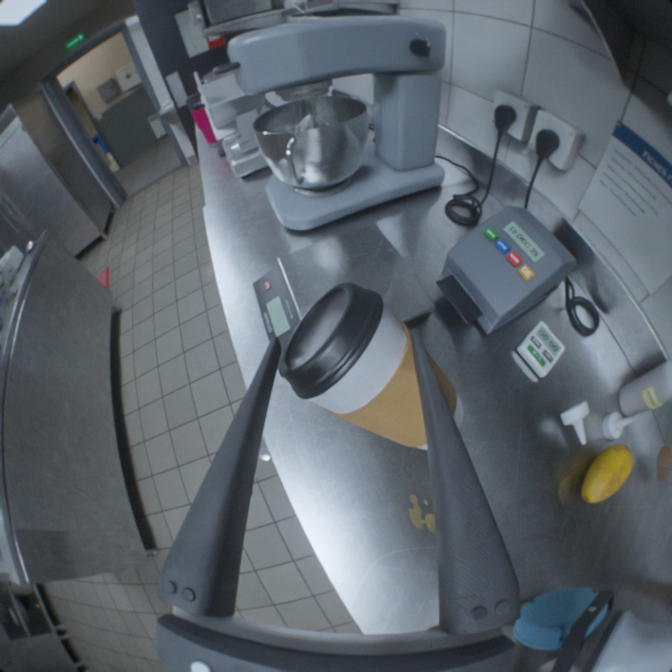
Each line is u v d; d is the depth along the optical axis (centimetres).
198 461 120.3
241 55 23.4
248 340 43.1
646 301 26.6
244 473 9.0
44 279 90.3
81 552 51.8
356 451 34.3
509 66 27.5
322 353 11.5
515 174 43.7
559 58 17.6
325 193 50.1
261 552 98.7
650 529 17.3
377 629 22.2
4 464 38.3
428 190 55.2
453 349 38.8
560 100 24.0
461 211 51.4
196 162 263.7
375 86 39.9
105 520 75.7
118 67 180.9
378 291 39.4
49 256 96.2
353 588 25.8
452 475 7.5
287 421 37.0
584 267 37.7
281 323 41.1
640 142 15.0
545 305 40.0
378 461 33.4
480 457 31.7
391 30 23.8
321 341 12.7
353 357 11.4
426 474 31.8
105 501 82.8
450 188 55.1
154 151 330.1
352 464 33.6
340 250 43.6
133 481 116.1
